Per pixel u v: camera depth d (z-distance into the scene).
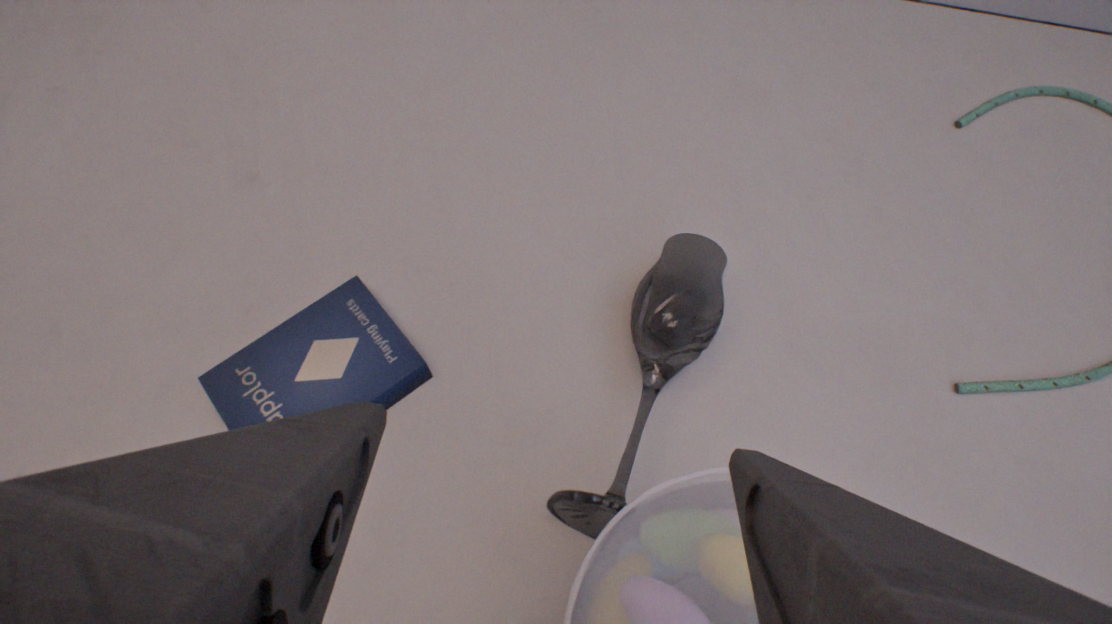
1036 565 0.310
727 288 0.384
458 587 0.314
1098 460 0.331
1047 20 0.475
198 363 0.373
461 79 0.469
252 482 0.063
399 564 0.320
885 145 0.429
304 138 0.448
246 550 0.051
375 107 0.459
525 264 0.396
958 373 0.355
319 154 0.441
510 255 0.399
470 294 0.388
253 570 0.051
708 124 0.442
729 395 0.354
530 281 0.391
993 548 0.314
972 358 0.359
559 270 0.393
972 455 0.335
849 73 0.459
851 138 0.432
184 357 0.375
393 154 0.439
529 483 0.336
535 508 0.330
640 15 0.494
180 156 0.445
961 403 0.347
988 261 0.386
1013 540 0.315
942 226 0.399
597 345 0.370
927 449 0.337
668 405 0.353
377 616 0.310
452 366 0.367
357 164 0.436
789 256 0.393
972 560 0.068
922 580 0.062
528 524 0.327
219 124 0.457
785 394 0.353
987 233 0.395
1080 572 0.308
